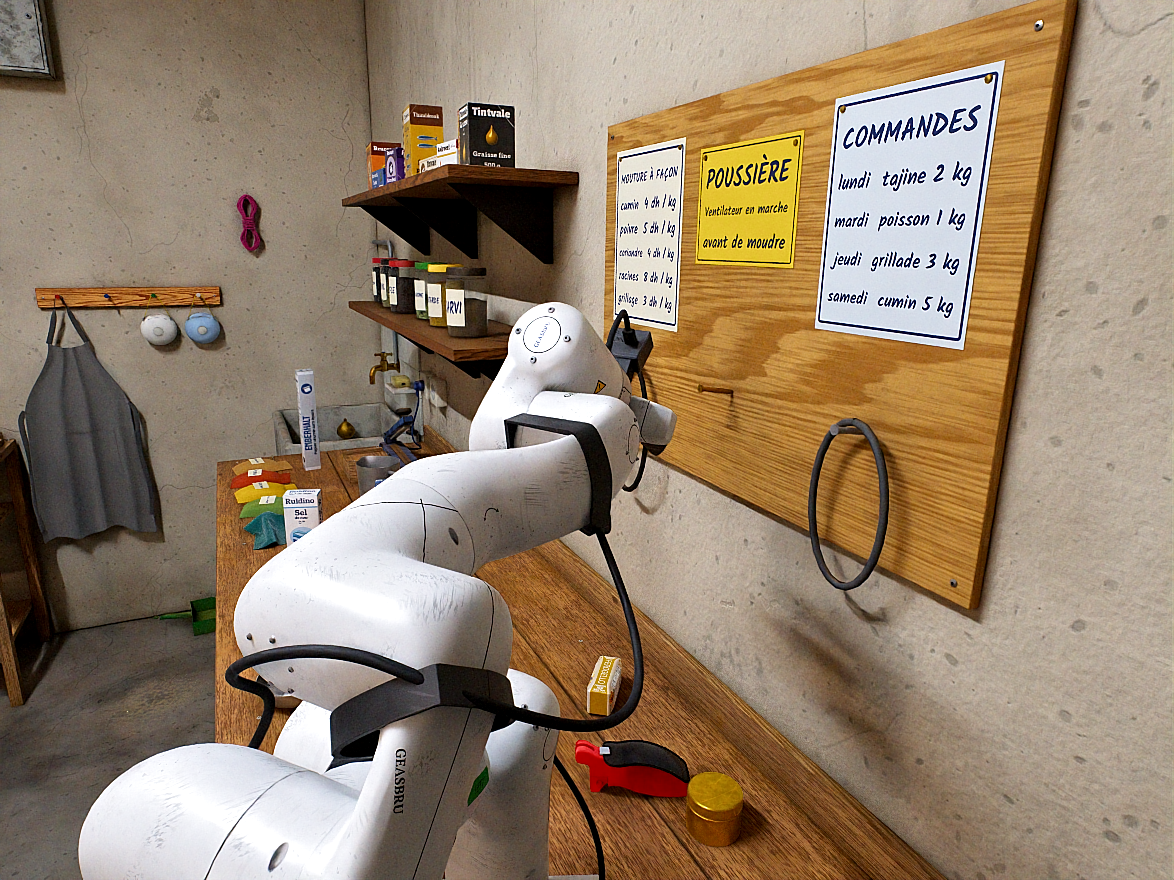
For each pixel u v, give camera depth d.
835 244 0.790
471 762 0.354
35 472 2.738
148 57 2.657
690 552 1.143
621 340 0.769
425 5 2.156
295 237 3.004
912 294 0.708
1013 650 0.668
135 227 2.758
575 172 1.358
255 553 1.663
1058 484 0.616
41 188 2.610
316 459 2.278
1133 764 0.584
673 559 1.192
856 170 0.755
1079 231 0.582
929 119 0.673
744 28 0.914
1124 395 0.564
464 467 0.475
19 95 2.525
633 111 1.169
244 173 2.873
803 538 0.907
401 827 0.314
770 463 0.925
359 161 3.043
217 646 1.279
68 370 2.738
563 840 0.873
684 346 1.074
